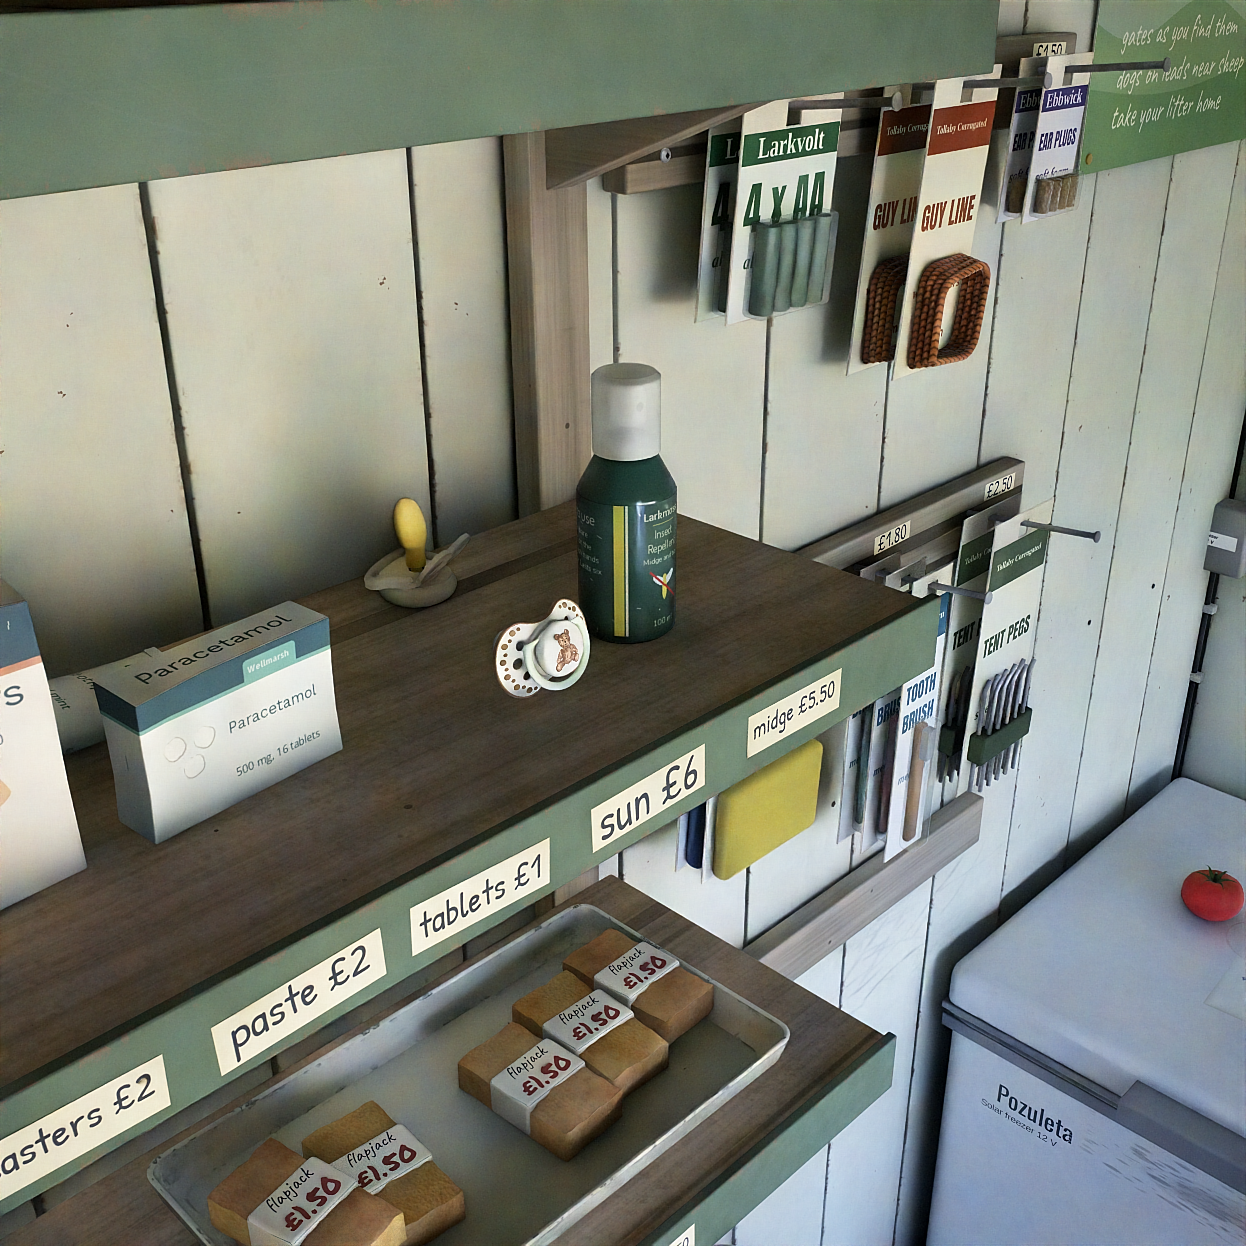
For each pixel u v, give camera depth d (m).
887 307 0.916
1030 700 1.387
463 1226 0.678
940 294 0.886
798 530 1.015
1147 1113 1.231
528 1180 0.703
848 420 1.018
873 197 0.892
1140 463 1.403
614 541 0.616
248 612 0.699
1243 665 1.660
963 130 0.871
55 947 0.451
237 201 0.627
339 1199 0.641
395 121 0.380
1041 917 1.451
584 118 0.426
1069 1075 1.320
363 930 0.465
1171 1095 1.246
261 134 0.353
